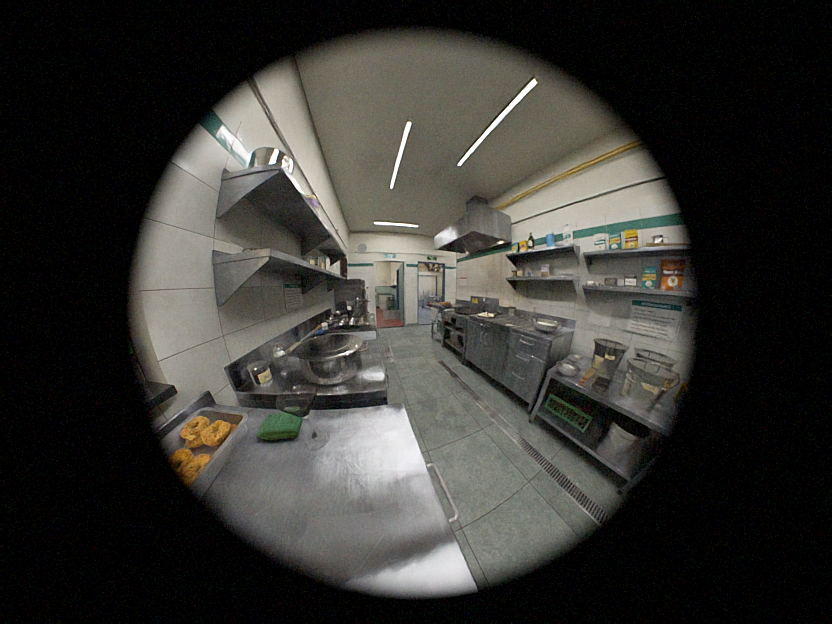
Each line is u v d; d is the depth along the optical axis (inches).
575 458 19.49
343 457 8.83
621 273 24.35
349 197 81.10
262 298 23.24
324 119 25.29
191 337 7.85
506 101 18.54
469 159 48.78
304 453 8.24
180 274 6.38
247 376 16.07
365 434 11.68
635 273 19.97
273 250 14.36
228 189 9.40
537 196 49.63
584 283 38.09
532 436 32.02
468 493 20.40
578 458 19.05
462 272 126.91
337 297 83.73
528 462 24.25
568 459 20.23
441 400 57.28
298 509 3.95
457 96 20.55
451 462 29.56
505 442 32.82
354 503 5.35
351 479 7.06
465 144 40.29
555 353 38.35
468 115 26.77
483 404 51.95
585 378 24.54
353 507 5.07
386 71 13.59
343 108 23.06
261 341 22.18
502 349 56.74
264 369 16.45
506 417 42.91
